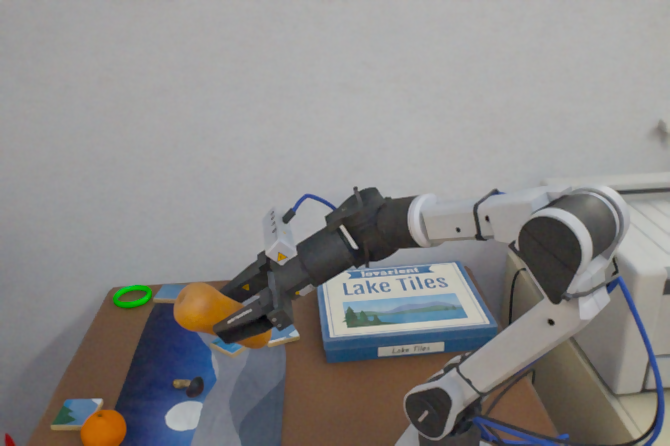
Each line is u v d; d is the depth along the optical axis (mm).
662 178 1087
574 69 1164
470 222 581
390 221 654
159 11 1081
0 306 1314
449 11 1108
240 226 1265
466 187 1255
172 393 941
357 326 1005
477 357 625
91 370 1002
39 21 1076
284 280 704
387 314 1034
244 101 1157
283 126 1181
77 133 1164
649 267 794
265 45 1116
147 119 1161
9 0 1058
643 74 1175
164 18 1086
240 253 1291
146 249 1275
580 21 1127
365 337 978
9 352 1364
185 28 1095
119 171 1201
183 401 924
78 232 1251
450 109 1185
